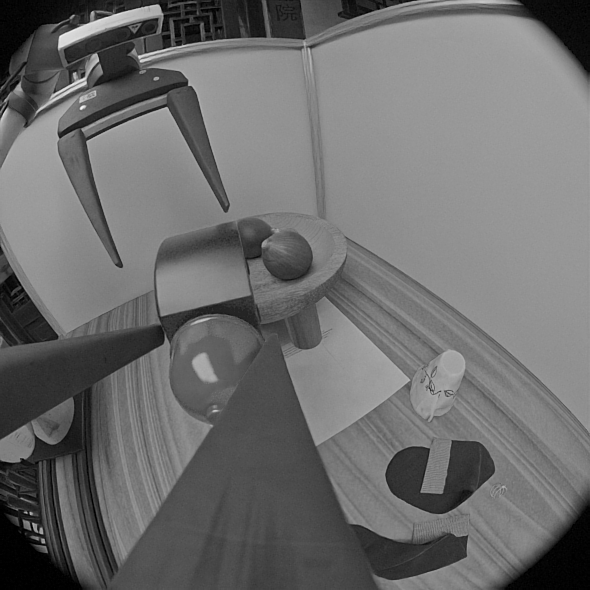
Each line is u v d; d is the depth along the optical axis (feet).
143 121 1.193
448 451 0.743
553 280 0.680
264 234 1.264
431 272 1.493
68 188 1.112
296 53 1.354
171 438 0.946
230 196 1.890
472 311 1.261
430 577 0.299
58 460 0.689
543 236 0.676
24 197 0.880
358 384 1.119
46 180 0.957
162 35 1.094
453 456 0.716
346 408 1.029
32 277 1.185
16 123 0.308
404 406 0.982
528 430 0.652
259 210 2.096
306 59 1.376
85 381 0.173
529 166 0.606
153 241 1.741
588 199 0.375
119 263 0.411
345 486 0.740
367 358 1.230
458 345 1.179
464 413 0.867
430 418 0.868
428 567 0.336
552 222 0.604
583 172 0.349
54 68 0.252
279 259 1.028
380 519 0.593
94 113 0.359
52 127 0.777
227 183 1.814
